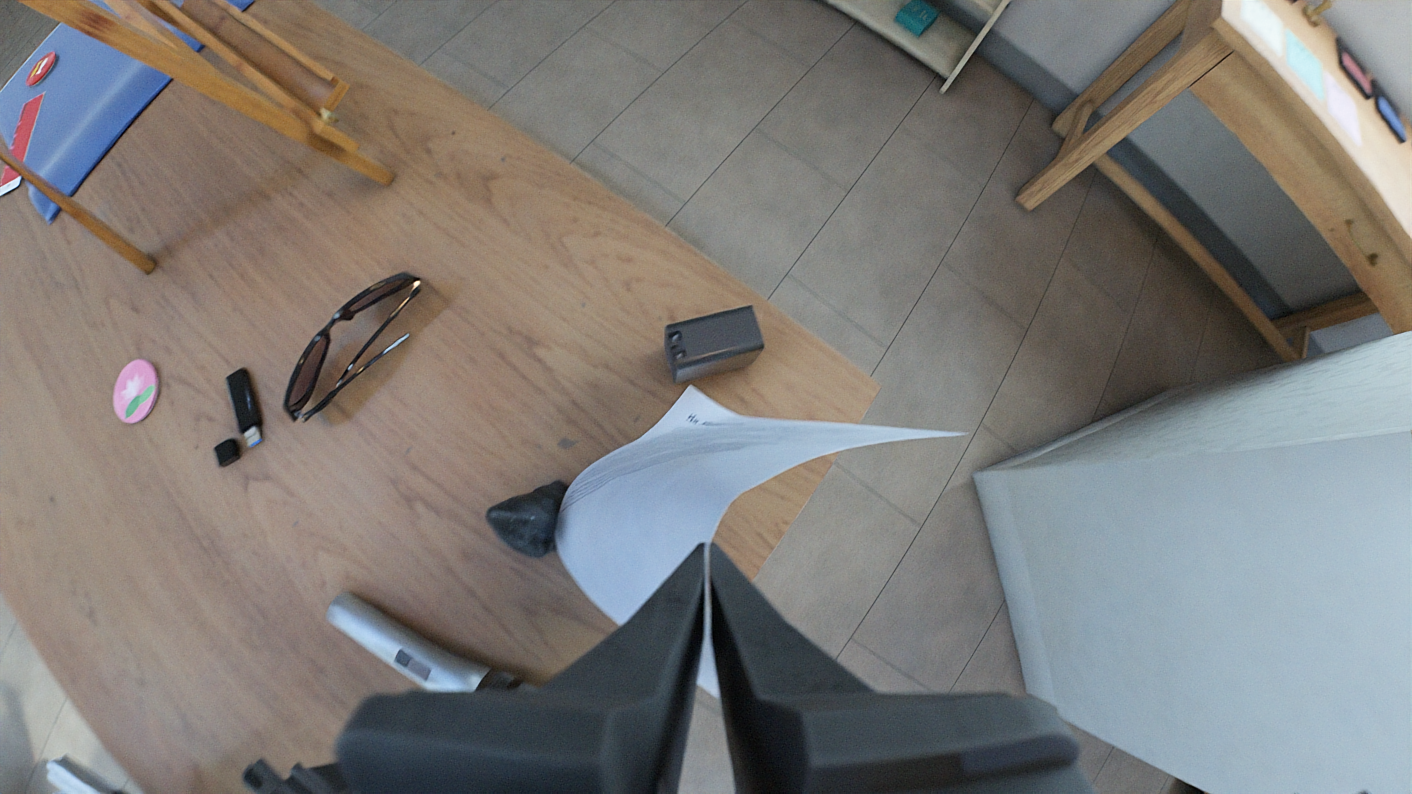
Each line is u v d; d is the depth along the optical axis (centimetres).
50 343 34.1
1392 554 32.9
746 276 121.9
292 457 35.4
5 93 38.1
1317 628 41.6
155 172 38.5
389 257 39.1
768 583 109.0
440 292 39.0
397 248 39.3
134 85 39.0
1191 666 61.5
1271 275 126.7
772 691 6.4
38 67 38.4
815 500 113.4
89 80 39.5
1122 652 76.6
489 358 38.4
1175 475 62.5
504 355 38.5
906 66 140.4
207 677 31.0
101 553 31.5
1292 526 45.0
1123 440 87.6
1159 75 80.8
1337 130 59.4
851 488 114.6
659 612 8.6
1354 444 36.8
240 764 29.9
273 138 40.3
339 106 41.4
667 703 7.0
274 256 38.2
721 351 34.2
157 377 35.0
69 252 36.0
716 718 102.3
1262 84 66.2
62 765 25.5
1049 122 142.6
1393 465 32.7
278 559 33.7
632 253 41.0
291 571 33.7
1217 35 66.1
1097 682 83.7
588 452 37.7
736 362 37.0
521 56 129.2
